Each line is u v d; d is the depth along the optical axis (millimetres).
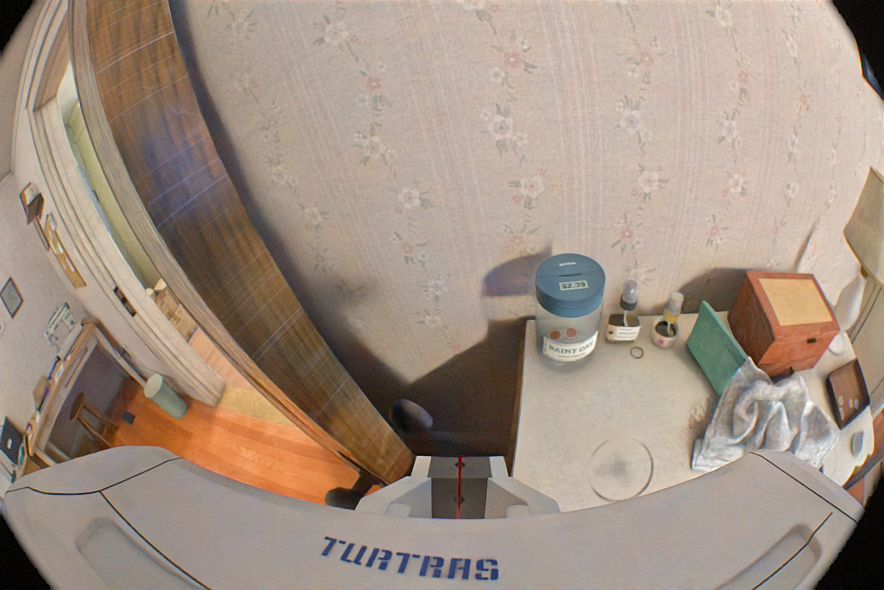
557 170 400
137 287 1138
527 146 387
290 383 142
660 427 337
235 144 446
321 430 178
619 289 509
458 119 381
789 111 194
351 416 183
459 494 91
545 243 481
